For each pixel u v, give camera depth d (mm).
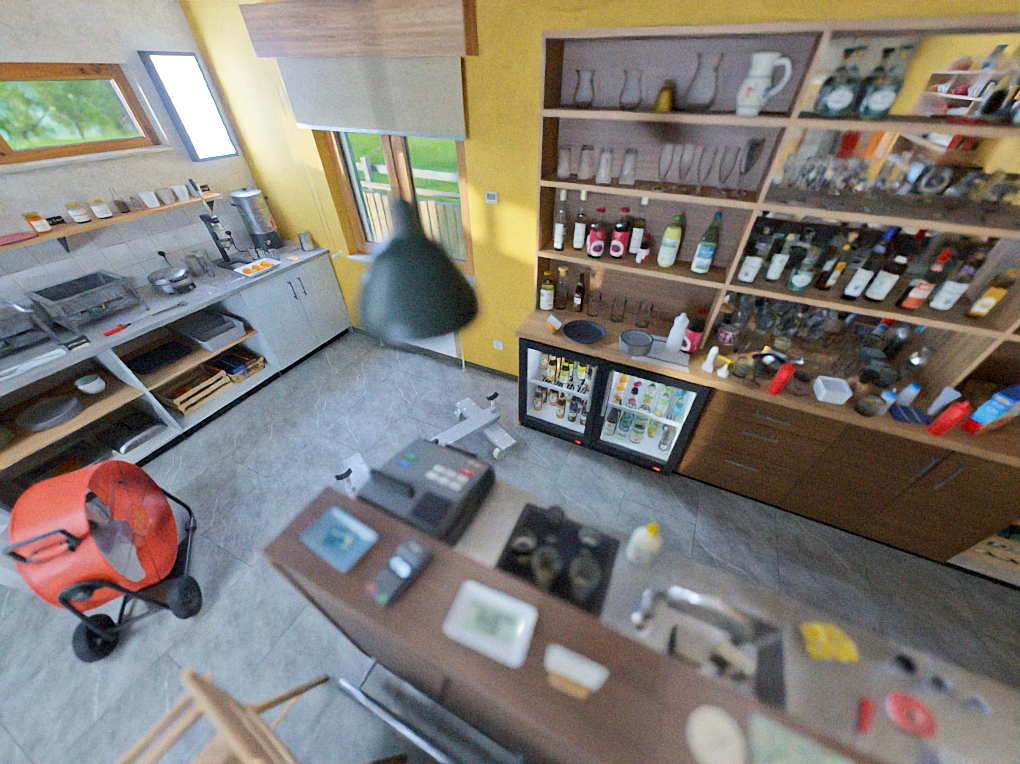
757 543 2176
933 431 1620
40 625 1850
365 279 565
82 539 1517
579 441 2618
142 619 1870
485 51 1917
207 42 2591
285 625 1851
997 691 955
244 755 857
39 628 1840
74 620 1867
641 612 1024
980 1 1233
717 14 1499
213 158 2843
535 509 1346
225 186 3034
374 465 2600
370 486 1224
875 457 1802
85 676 1695
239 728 931
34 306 2300
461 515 1227
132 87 2478
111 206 2484
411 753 1505
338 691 1655
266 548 1028
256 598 1945
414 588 949
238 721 964
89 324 2320
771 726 750
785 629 1074
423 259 538
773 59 1399
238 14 2371
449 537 1170
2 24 1941
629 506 2359
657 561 1207
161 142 2686
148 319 2367
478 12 1831
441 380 3312
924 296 1597
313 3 2011
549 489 2454
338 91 2329
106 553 1680
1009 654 1764
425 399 3121
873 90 1346
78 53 2185
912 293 1610
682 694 789
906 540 2004
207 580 2014
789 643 1035
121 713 1597
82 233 2393
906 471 1778
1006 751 871
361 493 1204
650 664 828
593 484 2484
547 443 2756
